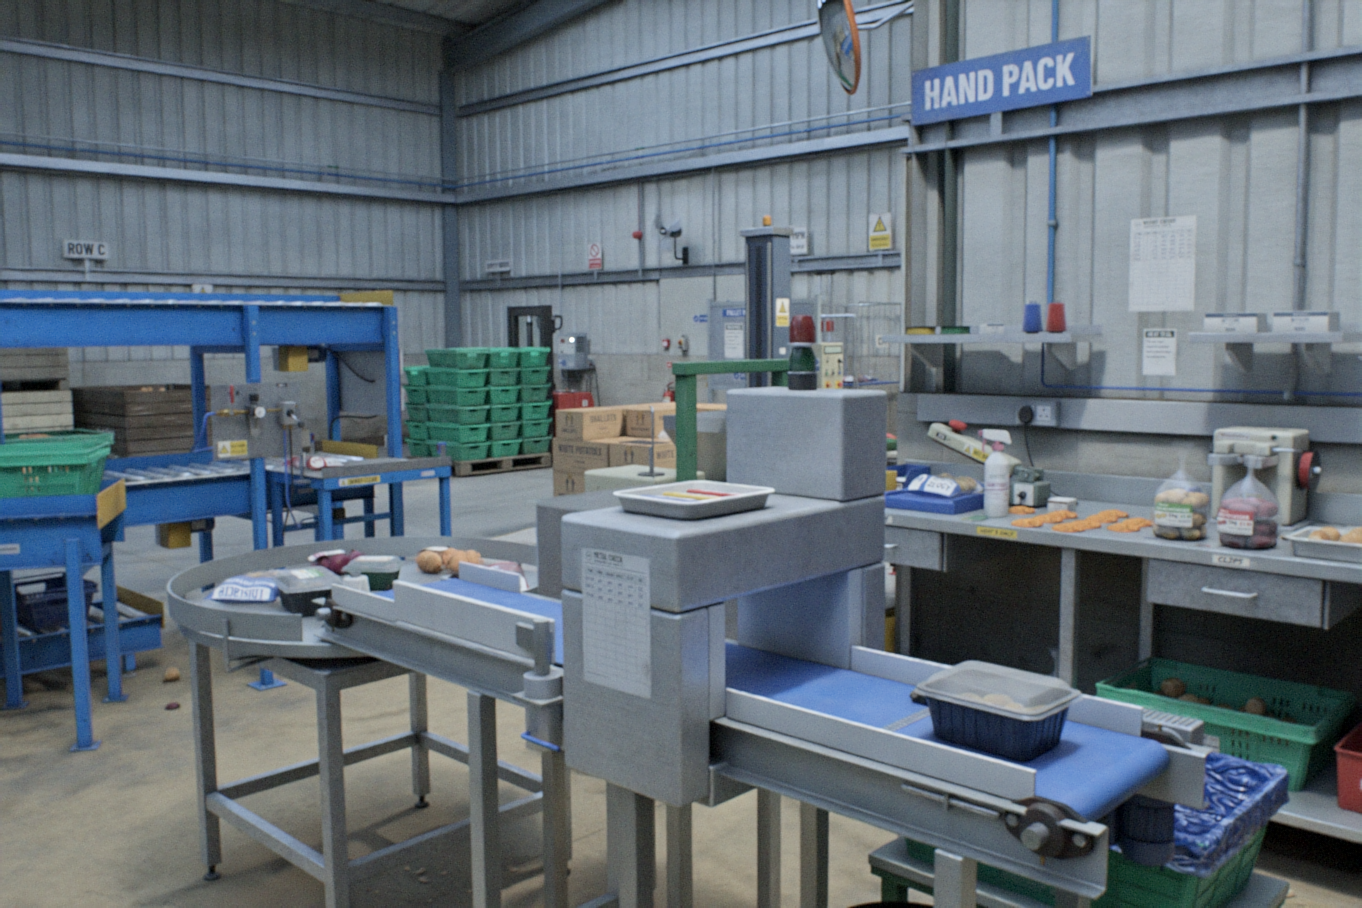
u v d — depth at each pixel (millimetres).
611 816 2434
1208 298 3682
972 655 4308
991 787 1443
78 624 4006
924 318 4447
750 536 1766
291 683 4821
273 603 2927
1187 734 1629
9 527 3987
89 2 12692
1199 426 3643
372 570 3040
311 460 5148
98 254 12867
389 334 5674
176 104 13443
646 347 14012
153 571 7185
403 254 15802
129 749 4043
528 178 15255
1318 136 3449
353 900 2945
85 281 12842
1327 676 3465
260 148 14241
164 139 13368
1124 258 3860
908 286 4411
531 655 2030
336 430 6139
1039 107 4020
